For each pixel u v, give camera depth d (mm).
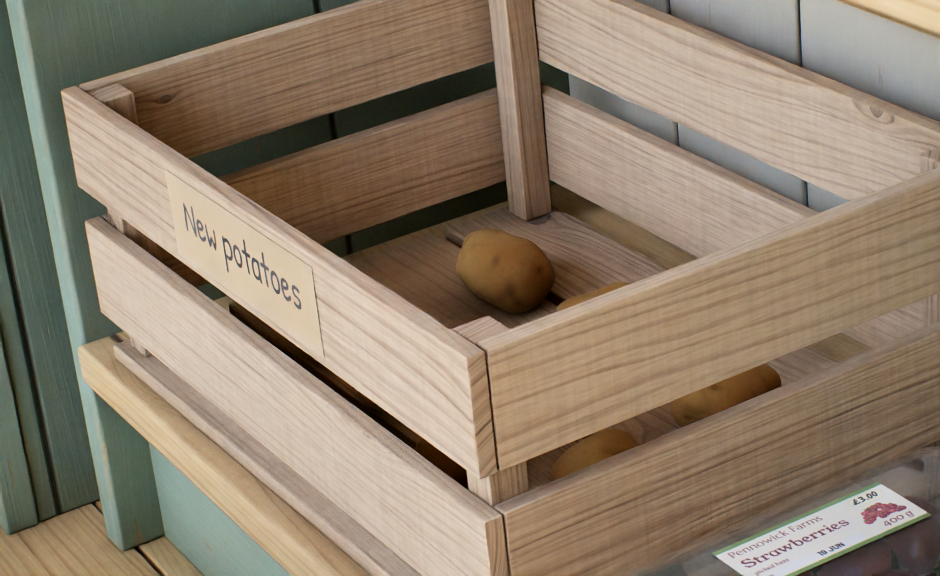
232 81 1226
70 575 1316
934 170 994
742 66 1139
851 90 1081
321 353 1002
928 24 576
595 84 1259
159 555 1326
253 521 1109
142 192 1130
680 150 1219
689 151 1290
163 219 1117
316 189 1274
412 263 1300
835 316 981
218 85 1223
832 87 1087
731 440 973
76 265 1258
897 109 1056
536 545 935
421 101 1335
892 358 1007
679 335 939
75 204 1246
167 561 1319
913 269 996
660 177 1232
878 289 989
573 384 919
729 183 1179
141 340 1197
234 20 1259
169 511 1319
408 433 1132
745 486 985
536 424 915
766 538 914
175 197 1093
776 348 969
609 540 955
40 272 1319
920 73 1098
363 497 1012
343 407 1011
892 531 910
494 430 907
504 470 927
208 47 1220
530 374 906
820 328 979
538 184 1328
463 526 934
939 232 998
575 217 1354
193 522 1287
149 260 1165
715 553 909
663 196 1236
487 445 906
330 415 1016
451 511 940
